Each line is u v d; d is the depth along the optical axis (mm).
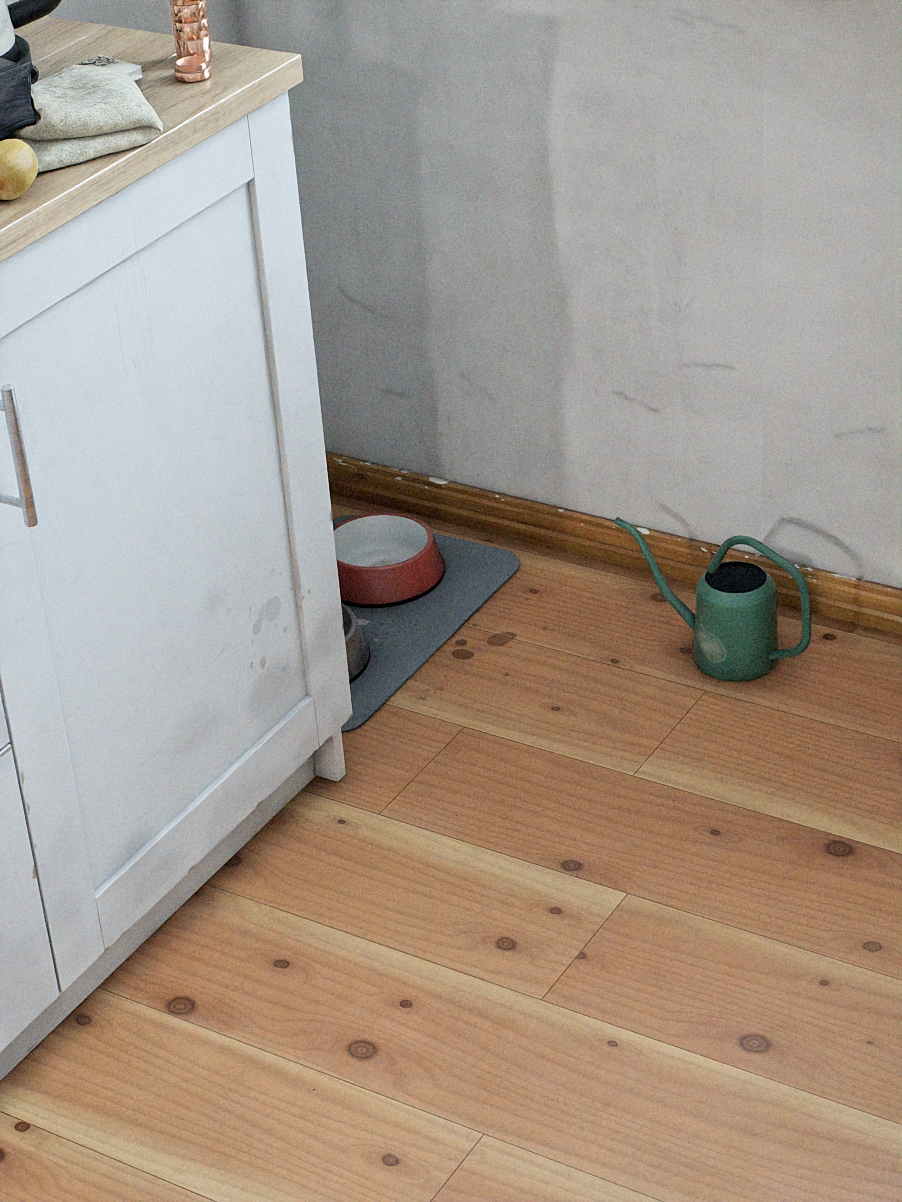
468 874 2718
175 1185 2345
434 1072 2454
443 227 3145
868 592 3068
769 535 3115
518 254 3104
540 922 2640
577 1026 2498
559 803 2817
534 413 3217
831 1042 2454
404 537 3289
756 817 2771
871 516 3020
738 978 2544
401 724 2971
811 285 2903
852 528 3043
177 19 2384
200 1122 2415
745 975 2547
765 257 2917
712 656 2996
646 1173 2319
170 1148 2387
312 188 3226
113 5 2934
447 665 3073
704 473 3121
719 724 2929
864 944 2576
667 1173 2318
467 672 3057
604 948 2597
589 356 3125
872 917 2612
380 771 2892
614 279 3046
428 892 2695
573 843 2753
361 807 2834
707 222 2935
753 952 2577
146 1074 2478
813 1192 2286
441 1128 2387
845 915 2618
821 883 2666
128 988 2591
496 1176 2328
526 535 3310
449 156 3085
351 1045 2495
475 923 2646
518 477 3286
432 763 2899
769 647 2996
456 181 3098
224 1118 2418
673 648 3073
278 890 2715
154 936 2661
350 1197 2317
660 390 3093
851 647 3050
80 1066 2494
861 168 2793
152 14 3001
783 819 2765
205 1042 2513
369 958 2608
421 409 3316
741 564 3020
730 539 2954
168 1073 2477
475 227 3118
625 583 3210
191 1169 2362
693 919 2628
